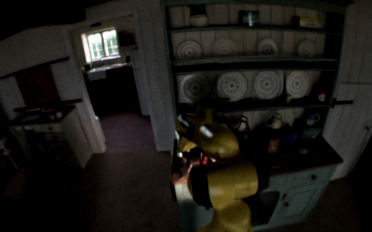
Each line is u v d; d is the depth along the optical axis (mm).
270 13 1019
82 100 2413
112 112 4270
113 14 1858
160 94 2365
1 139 2465
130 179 2326
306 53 1115
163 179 2290
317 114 1239
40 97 2369
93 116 2636
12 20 865
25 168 2574
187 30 958
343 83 1229
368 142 1512
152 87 2319
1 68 2150
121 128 3547
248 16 918
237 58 1027
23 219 971
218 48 1150
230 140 471
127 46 4878
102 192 2137
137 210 1888
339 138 1512
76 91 2361
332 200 1594
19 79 2216
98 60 4776
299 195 1245
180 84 1268
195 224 1439
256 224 1485
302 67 1032
